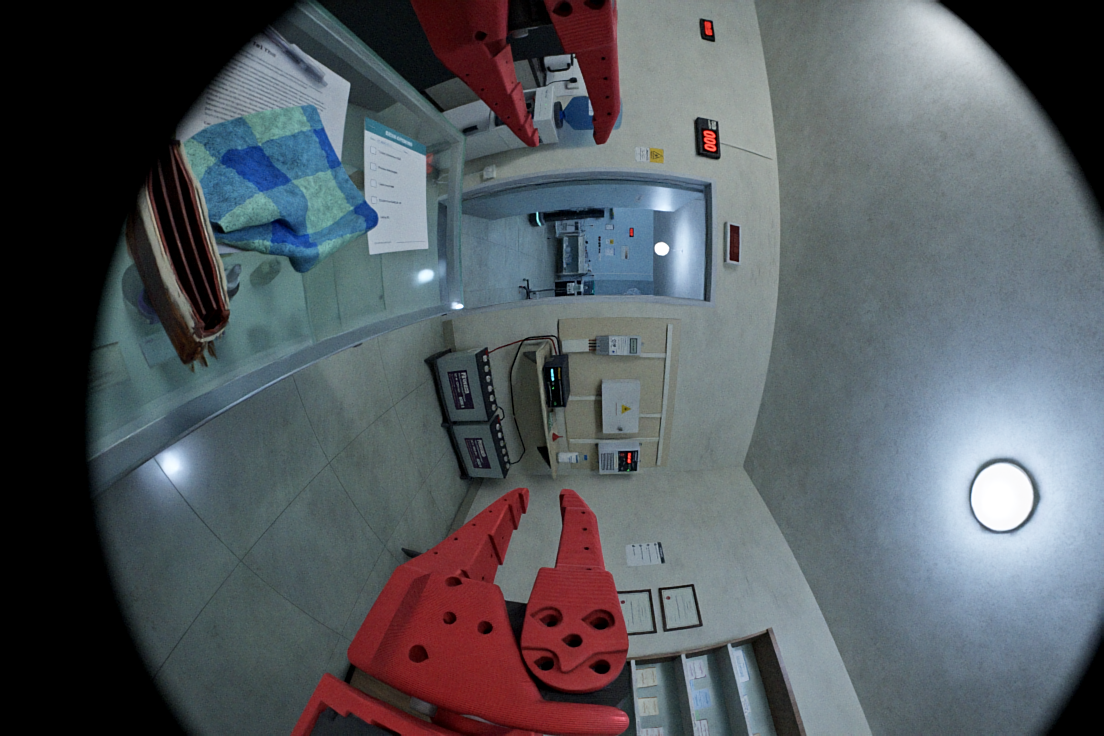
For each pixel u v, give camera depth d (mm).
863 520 923
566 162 1150
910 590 492
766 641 877
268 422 355
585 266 6149
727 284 1662
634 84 757
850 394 1084
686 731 580
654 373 1989
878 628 581
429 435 1597
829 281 1081
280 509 372
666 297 1795
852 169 536
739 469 2488
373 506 948
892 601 569
